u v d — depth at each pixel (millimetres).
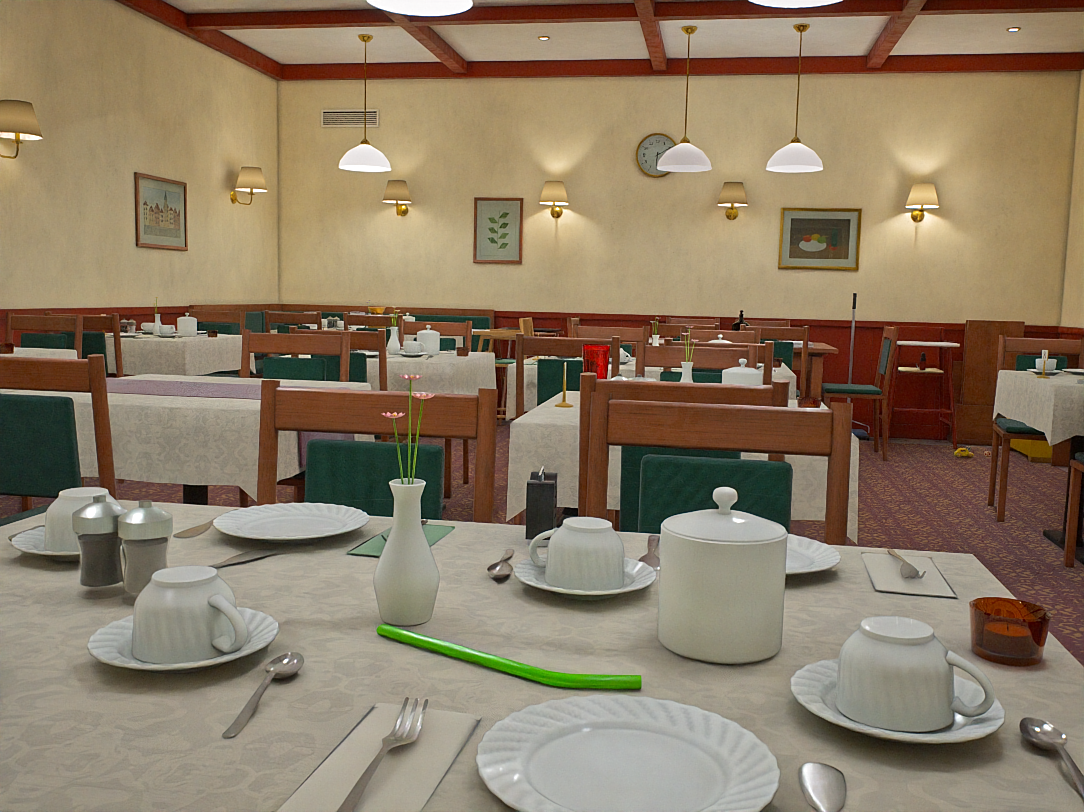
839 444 1543
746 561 824
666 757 650
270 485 1691
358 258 8381
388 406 1661
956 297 7614
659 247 7951
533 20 6420
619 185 7954
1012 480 6032
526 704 746
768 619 840
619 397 1995
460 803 600
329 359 4049
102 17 5978
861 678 707
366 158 7189
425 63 8043
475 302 8251
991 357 7453
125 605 953
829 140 7651
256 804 593
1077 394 3893
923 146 7542
